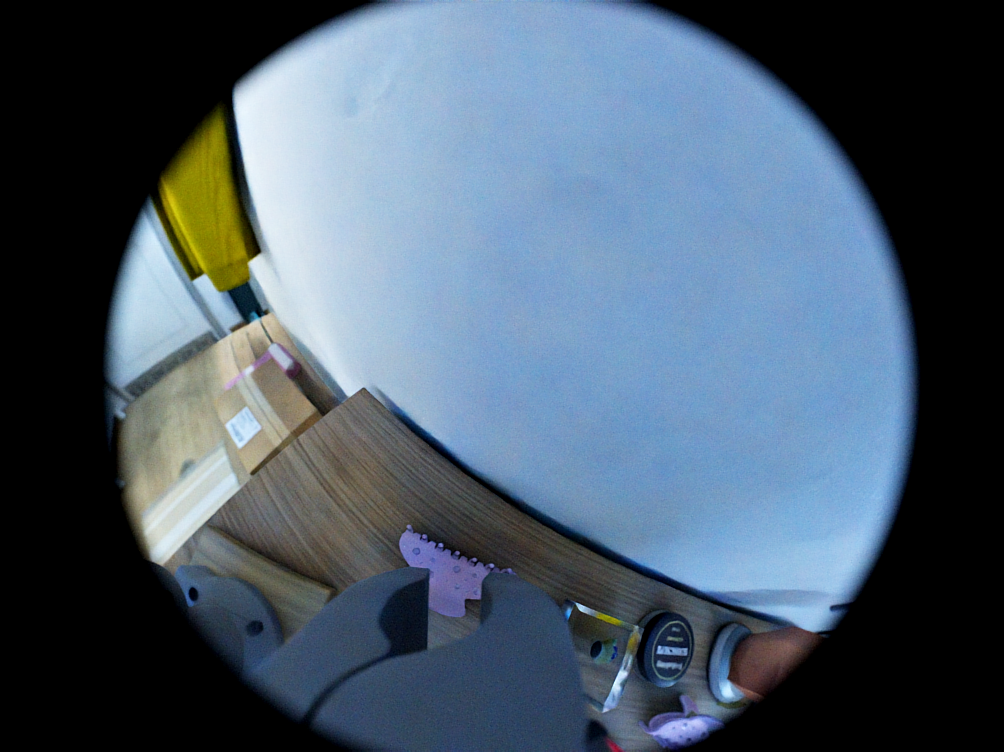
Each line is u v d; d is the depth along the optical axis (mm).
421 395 180
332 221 105
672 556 135
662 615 123
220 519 93
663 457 83
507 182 52
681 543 116
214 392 714
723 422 59
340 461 178
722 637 103
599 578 161
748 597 116
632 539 149
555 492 160
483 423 149
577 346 77
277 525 118
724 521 82
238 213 182
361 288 133
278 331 649
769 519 63
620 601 145
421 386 169
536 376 97
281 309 536
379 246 98
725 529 85
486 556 161
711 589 143
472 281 83
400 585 57
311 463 166
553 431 114
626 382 74
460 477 206
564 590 150
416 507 175
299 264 187
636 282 53
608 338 68
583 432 102
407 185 67
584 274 60
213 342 867
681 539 113
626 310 60
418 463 203
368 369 230
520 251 66
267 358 532
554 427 111
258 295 1082
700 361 54
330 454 179
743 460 60
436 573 124
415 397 192
